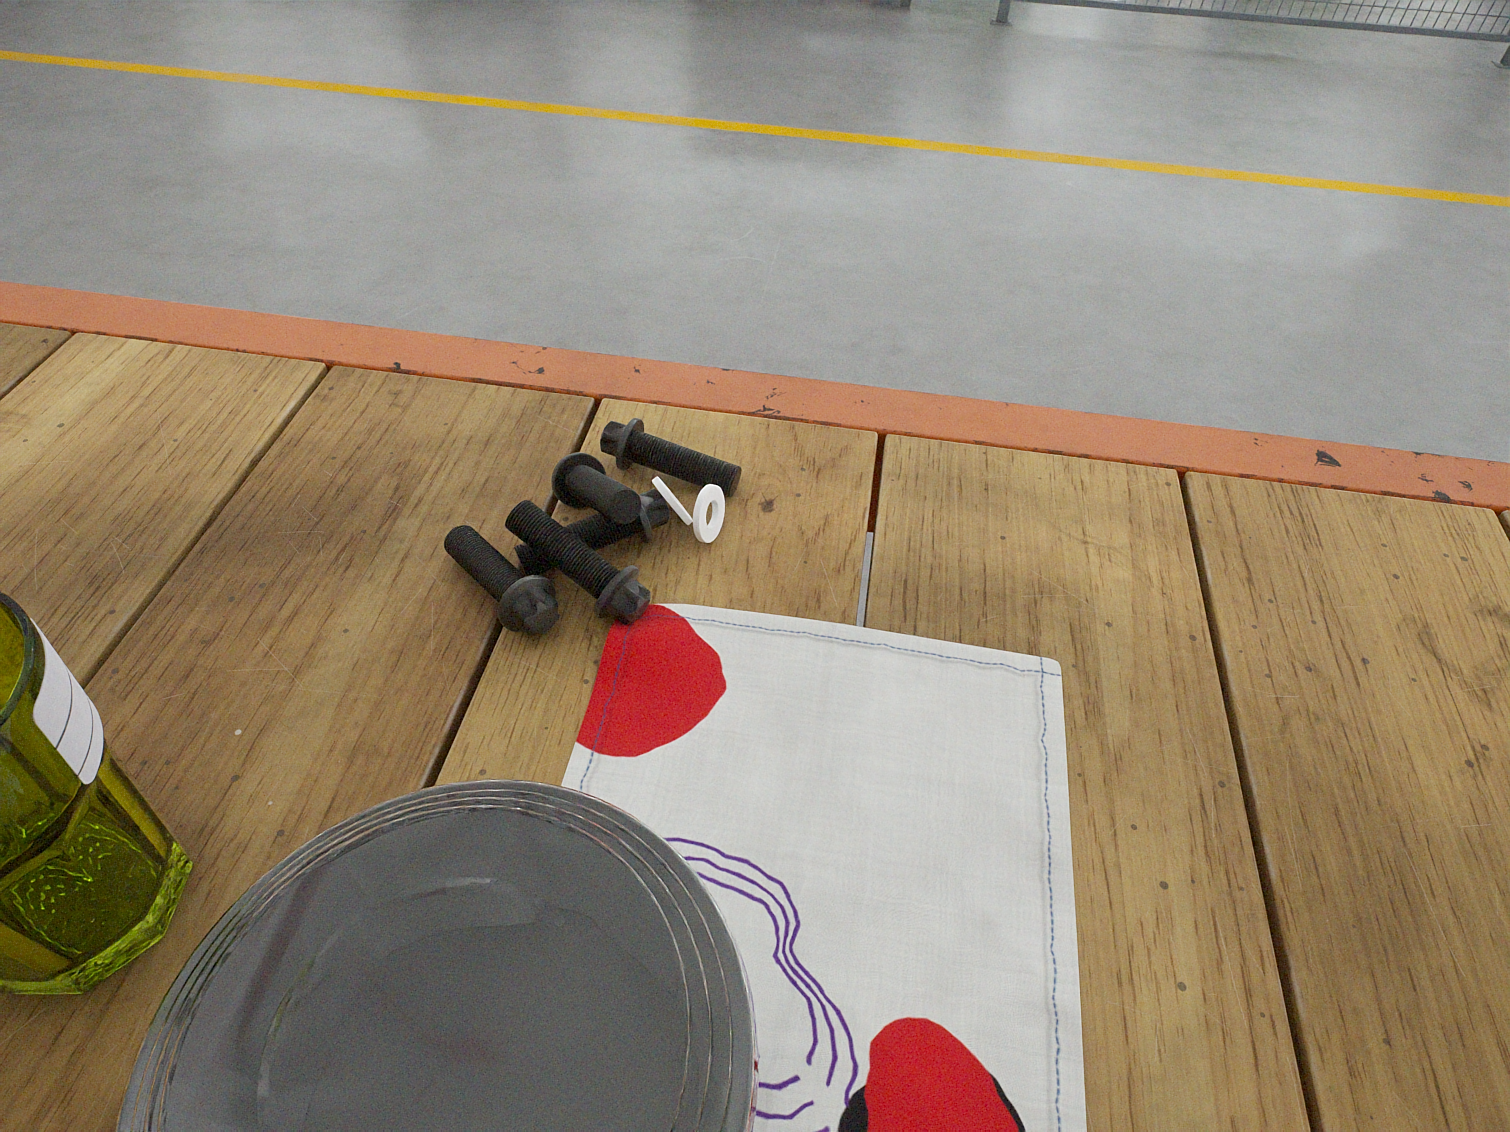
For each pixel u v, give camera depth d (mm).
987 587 430
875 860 340
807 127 3791
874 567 437
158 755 362
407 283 2961
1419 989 316
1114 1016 308
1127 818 355
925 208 3372
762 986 310
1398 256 3235
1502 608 430
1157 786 364
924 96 4025
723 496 445
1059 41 4496
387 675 390
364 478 467
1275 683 398
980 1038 301
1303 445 504
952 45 4425
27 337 536
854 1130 283
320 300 2885
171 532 439
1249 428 2593
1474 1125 289
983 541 449
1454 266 3200
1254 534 457
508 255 3087
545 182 3425
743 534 448
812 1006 306
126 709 375
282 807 349
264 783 355
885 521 456
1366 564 446
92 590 414
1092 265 3142
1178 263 3165
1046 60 4332
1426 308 3021
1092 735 379
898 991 310
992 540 450
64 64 4009
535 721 376
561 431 495
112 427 486
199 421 491
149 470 466
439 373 526
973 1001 309
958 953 319
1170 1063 299
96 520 442
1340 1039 305
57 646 394
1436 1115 291
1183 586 433
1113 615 421
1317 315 2977
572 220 3249
